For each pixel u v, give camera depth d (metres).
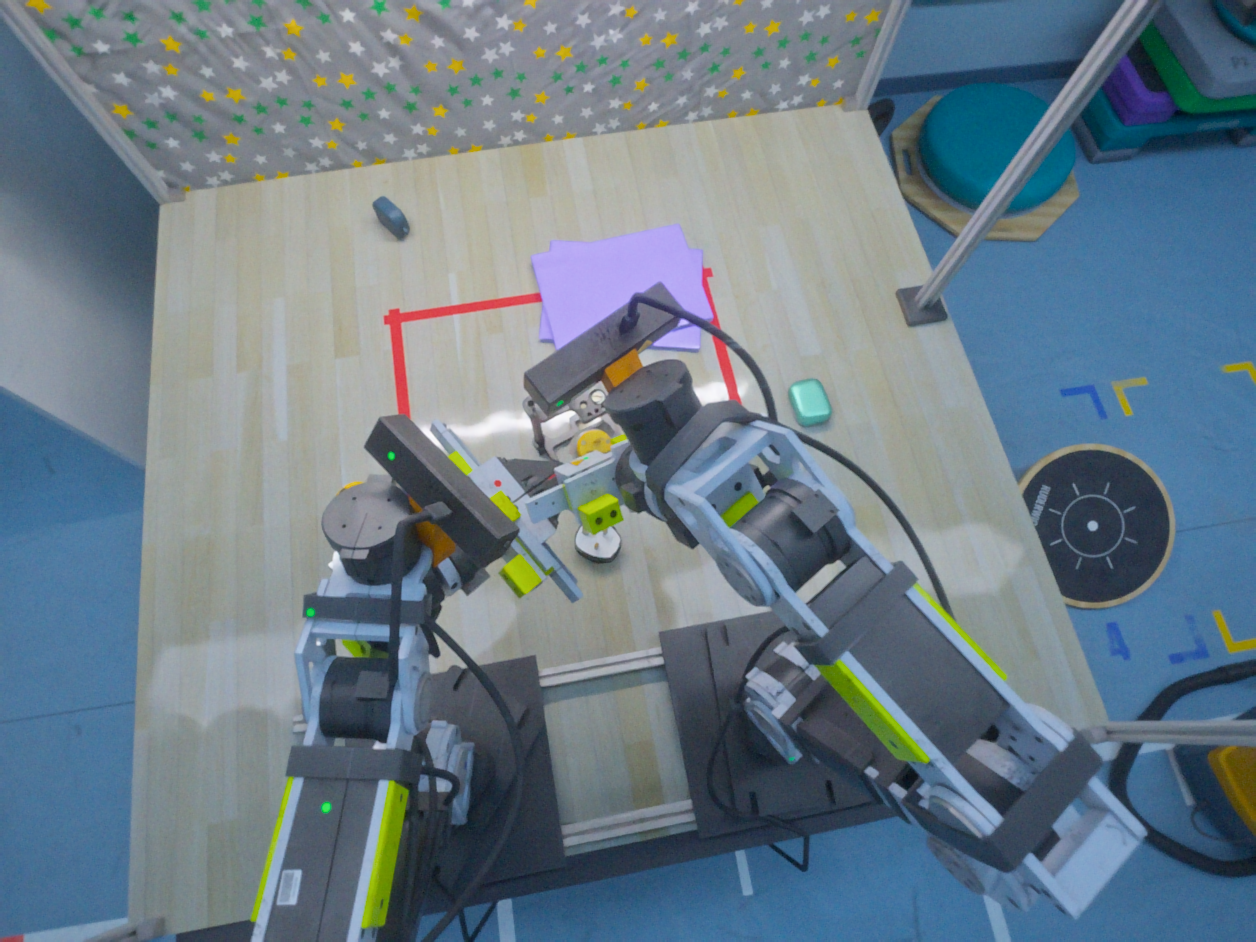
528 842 0.752
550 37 0.950
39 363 1.226
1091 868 0.364
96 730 1.515
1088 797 0.384
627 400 0.456
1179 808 1.488
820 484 0.423
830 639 0.396
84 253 1.390
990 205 0.819
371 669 0.492
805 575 0.416
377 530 0.475
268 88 0.942
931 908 1.420
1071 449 1.626
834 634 0.397
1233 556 1.682
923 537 0.902
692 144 1.121
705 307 0.994
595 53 0.985
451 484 0.462
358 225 1.058
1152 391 1.834
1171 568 1.670
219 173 1.057
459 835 0.745
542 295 0.998
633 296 0.445
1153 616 1.630
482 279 1.028
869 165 1.111
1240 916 1.418
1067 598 1.619
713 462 0.439
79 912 1.396
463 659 0.485
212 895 0.753
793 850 1.454
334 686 0.483
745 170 1.104
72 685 1.546
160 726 0.812
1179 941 1.402
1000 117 1.962
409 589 0.501
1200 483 1.746
